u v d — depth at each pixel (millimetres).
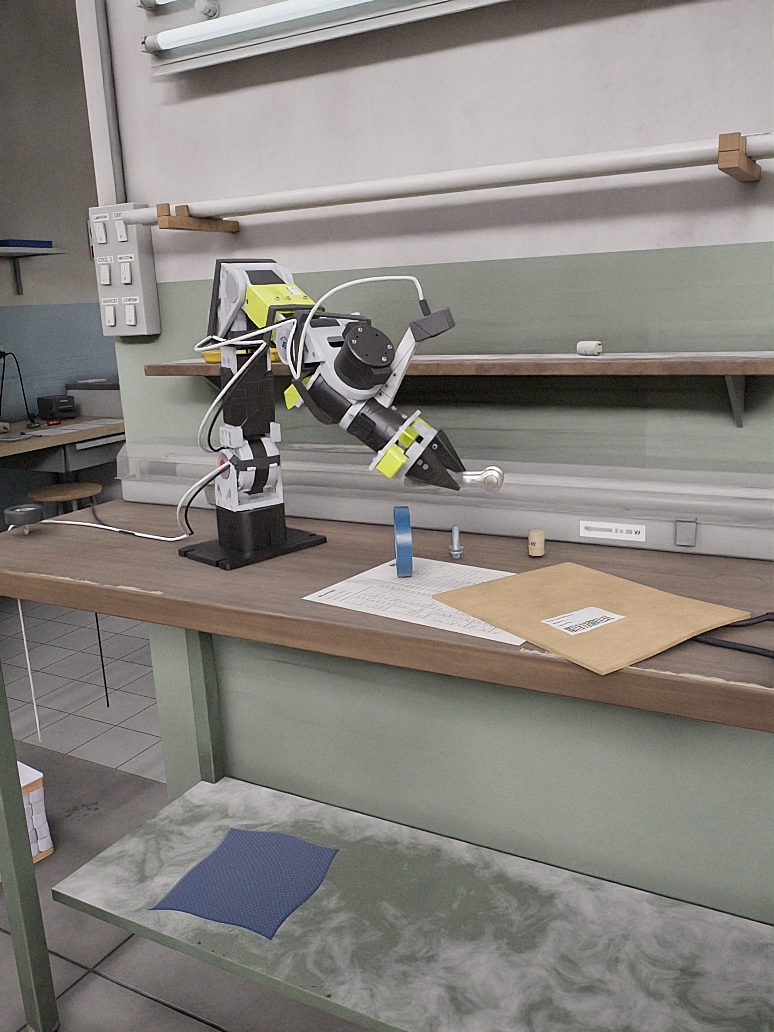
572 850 1624
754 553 1150
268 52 1471
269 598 1097
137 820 2270
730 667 837
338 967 1388
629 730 1515
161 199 1738
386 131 1480
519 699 1606
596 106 1311
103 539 1421
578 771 1581
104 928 1877
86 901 1572
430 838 1707
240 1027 1602
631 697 848
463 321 1491
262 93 1576
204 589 1144
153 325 1793
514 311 1444
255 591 1127
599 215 1345
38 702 2991
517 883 1565
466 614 1007
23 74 4269
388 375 978
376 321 1571
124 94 1724
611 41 1281
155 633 2029
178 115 1674
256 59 1567
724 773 1451
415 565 1200
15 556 1345
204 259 1721
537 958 1386
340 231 1564
